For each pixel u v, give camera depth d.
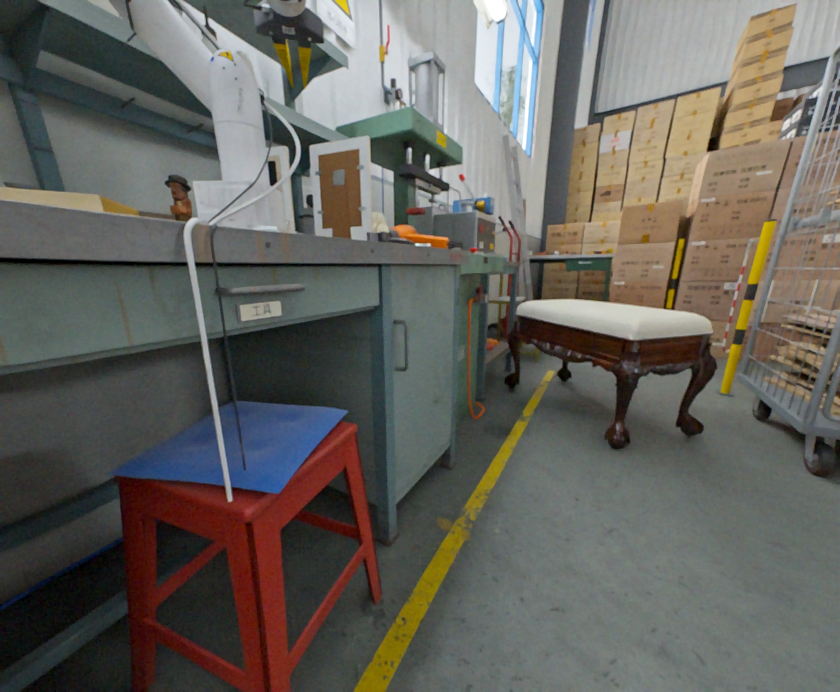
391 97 1.764
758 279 1.861
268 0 0.630
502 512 1.070
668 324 1.351
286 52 0.737
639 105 9.555
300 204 1.336
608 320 1.426
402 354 0.890
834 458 1.210
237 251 0.434
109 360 0.916
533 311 1.891
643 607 0.775
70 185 0.821
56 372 0.834
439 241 1.070
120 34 0.677
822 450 1.229
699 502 1.112
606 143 5.734
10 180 0.748
